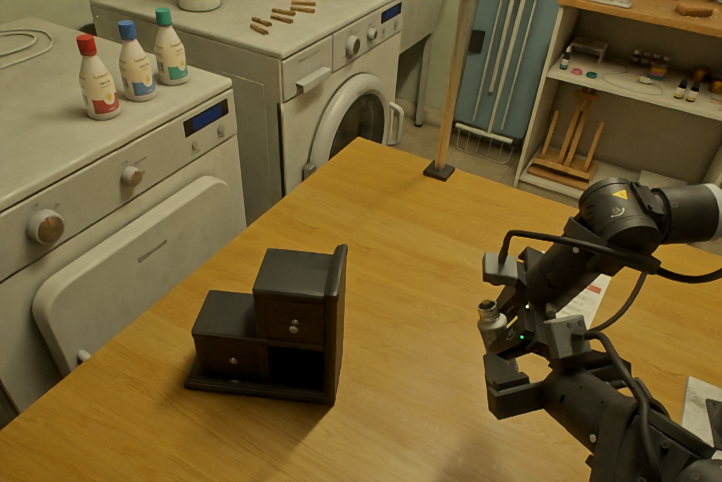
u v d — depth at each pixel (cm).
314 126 166.1
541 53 256.8
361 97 180.0
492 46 265.2
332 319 73.7
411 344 95.7
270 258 79.0
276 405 85.4
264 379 86.0
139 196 114.8
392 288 105.8
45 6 163.7
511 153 285.9
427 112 316.9
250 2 166.6
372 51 181.2
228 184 139.6
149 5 160.8
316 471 77.7
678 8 204.2
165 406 84.4
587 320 101.7
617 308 104.4
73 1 170.6
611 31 246.2
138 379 87.8
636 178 269.1
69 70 125.6
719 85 222.5
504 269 62.4
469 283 107.8
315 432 82.2
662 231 55.1
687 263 115.2
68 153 99.6
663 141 260.3
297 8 161.8
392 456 79.9
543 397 54.9
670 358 95.9
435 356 93.9
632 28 241.5
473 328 99.1
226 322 82.2
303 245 114.1
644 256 53.9
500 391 55.6
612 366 57.0
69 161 97.7
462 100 285.1
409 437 82.3
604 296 106.7
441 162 133.9
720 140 247.9
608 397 48.6
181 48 118.7
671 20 199.1
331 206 124.6
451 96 123.1
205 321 82.1
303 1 166.2
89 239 107.4
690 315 103.9
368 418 84.4
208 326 81.4
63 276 101.5
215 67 152.8
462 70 294.1
